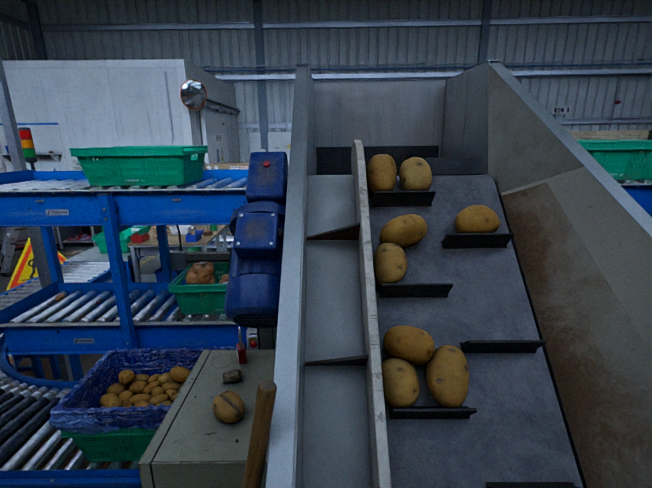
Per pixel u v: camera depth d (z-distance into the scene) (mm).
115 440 1433
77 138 6653
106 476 1421
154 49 9673
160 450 713
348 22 9475
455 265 812
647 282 684
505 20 9448
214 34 9570
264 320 762
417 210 883
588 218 776
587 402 658
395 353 677
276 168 883
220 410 762
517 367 708
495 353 721
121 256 2008
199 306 2208
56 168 6790
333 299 773
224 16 9458
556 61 9580
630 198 763
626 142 1914
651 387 625
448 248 832
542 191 849
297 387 555
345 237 825
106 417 1365
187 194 1962
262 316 740
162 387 1654
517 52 9649
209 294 2173
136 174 2006
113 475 1419
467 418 664
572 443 663
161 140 6654
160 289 2610
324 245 836
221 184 2133
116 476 1421
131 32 9595
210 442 730
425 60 9734
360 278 785
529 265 800
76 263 3896
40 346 2211
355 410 671
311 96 1230
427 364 678
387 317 758
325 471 626
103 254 4191
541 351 722
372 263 712
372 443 604
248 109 10055
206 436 745
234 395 792
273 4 9380
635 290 688
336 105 1466
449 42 9592
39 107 6516
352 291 781
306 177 850
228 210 1984
